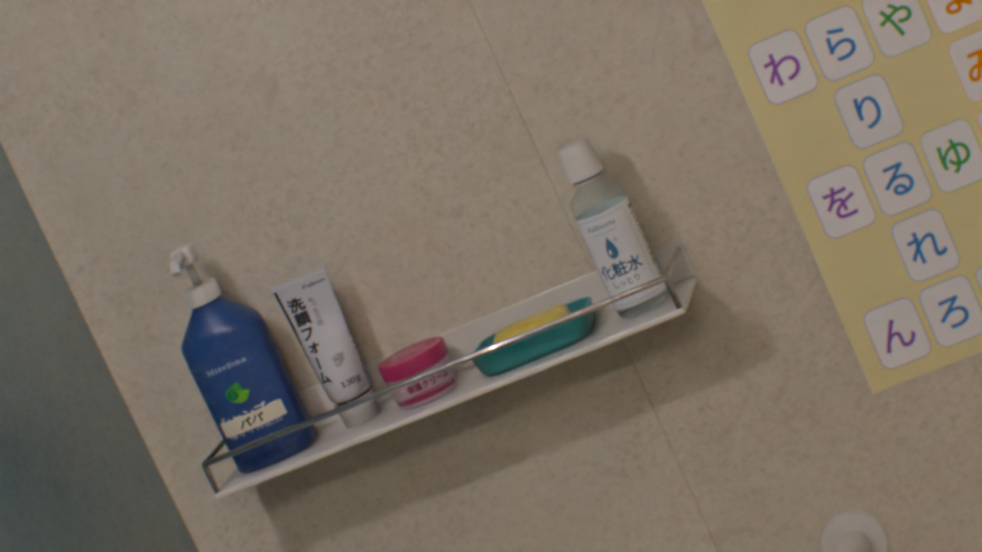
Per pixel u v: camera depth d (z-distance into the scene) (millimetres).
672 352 2315
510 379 2228
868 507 2321
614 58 2255
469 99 2288
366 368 2368
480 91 2284
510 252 2318
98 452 2324
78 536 2219
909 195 2237
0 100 2368
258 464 2317
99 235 2385
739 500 2341
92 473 2295
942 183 2229
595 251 2226
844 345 2285
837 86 2224
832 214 2254
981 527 2306
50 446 2235
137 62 2334
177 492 2440
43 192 2384
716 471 2338
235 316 2298
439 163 2308
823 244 2263
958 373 2273
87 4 2328
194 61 2324
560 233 2305
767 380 2306
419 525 2404
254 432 2310
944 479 2301
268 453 2313
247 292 2374
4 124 2374
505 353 2242
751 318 2294
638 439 2343
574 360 2334
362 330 2363
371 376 2369
